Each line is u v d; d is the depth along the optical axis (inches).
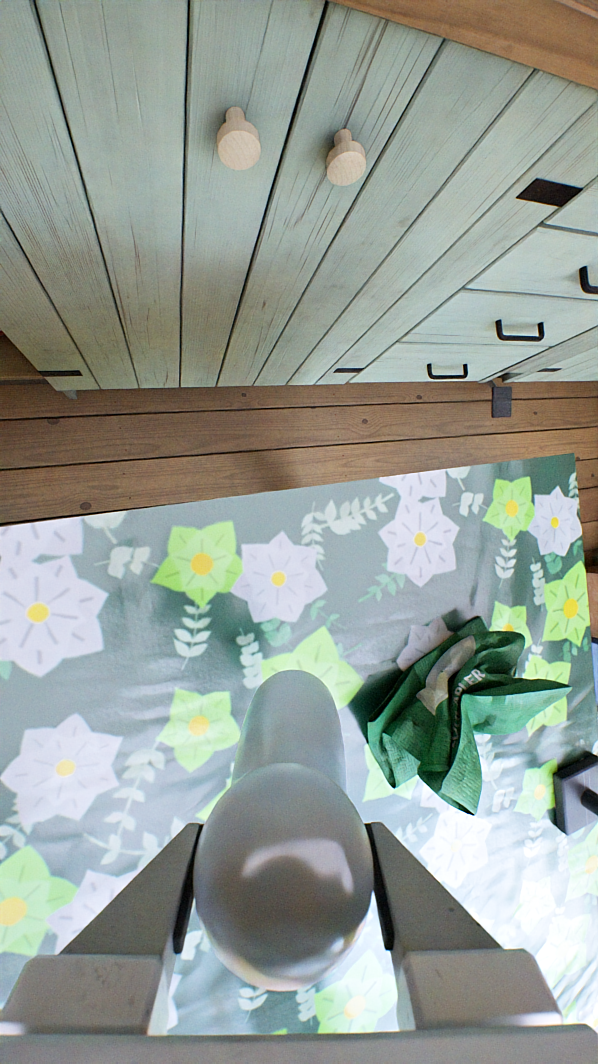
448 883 13.09
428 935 3.13
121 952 2.97
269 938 3.06
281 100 11.12
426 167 14.10
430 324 27.69
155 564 9.93
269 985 3.10
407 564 12.29
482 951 2.97
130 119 11.11
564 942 14.98
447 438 49.44
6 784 8.97
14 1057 2.04
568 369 43.76
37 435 35.24
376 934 12.23
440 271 21.07
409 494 12.27
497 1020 2.58
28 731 9.10
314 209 15.53
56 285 18.20
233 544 10.55
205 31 9.24
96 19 8.73
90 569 9.45
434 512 12.58
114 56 9.51
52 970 2.78
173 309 21.62
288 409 42.72
